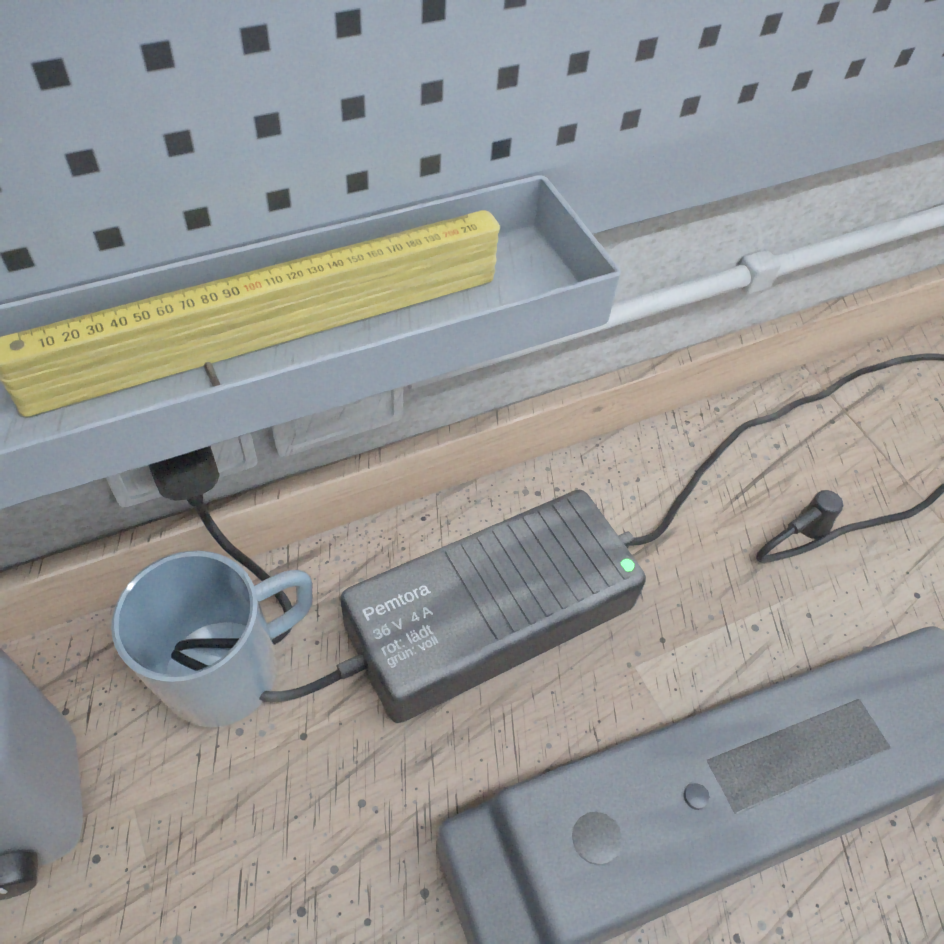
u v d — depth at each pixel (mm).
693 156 504
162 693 495
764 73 477
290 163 392
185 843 513
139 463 375
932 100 561
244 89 356
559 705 577
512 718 569
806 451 716
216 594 555
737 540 661
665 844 461
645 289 615
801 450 717
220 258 410
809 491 693
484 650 544
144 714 556
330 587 616
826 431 730
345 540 639
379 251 413
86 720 551
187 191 380
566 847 457
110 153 353
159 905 493
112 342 376
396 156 414
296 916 494
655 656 602
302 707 565
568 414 664
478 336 409
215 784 533
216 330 397
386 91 385
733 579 641
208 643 567
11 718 415
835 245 651
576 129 450
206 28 331
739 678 596
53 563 547
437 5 365
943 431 739
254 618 493
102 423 348
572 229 447
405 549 638
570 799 472
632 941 498
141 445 367
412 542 642
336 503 619
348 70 370
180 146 363
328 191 413
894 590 645
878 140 569
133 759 539
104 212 371
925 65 531
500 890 458
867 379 769
